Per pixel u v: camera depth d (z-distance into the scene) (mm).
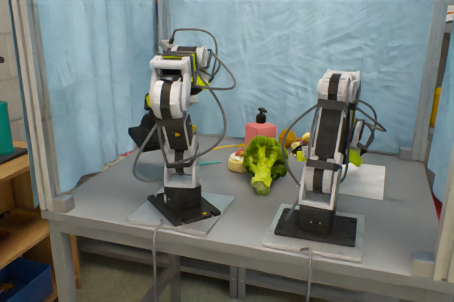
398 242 1015
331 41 1556
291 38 1587
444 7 1362
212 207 1136
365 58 1522
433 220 1116
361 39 1509
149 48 1656
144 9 1600
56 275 1233
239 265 1029
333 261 940
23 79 1054
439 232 873
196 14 1681
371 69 1532
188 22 1708
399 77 1515
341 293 1964
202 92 1759
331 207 992
